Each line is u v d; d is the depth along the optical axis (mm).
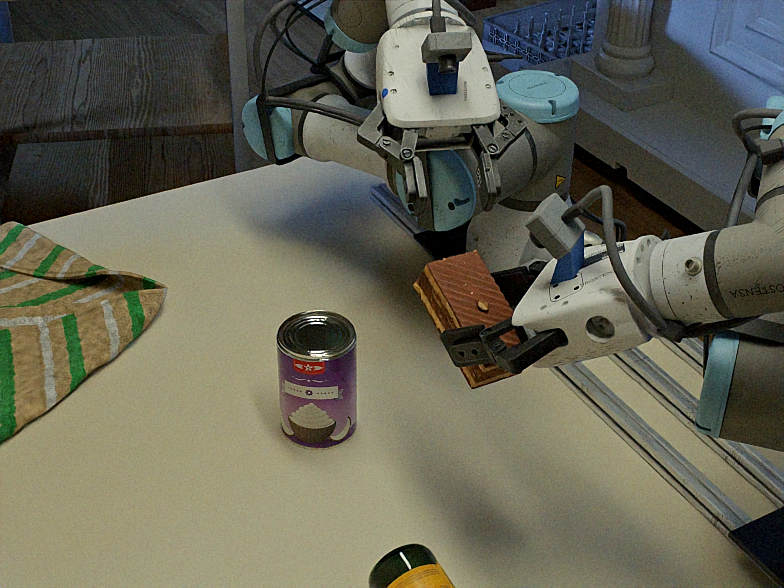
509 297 1002
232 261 1413
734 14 2781
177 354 1269
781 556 1016
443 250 1392
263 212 1504
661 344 1298
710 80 2911
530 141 1236
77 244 1437
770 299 808
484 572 1032
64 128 2269
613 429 1182
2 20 2563
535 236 886
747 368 919
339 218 1495
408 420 1190
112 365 1252
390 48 1059
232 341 1289
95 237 1451
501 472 1133
